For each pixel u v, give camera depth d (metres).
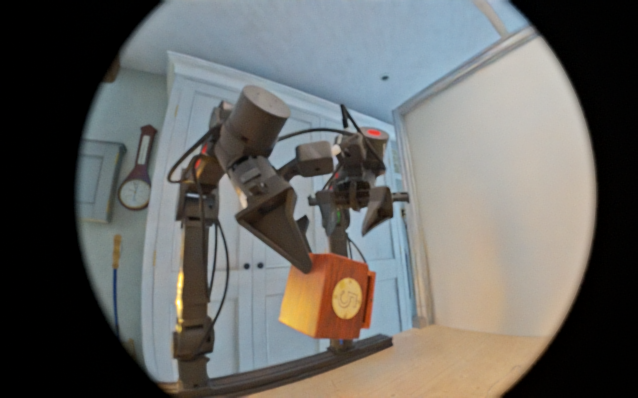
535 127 0.618
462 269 0.774
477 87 0.783
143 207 1.189
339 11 1.139
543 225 0.583
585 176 0.493
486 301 0.689
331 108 1.550
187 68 1.082
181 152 1.001
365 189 0.376
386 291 1.485
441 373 0.470
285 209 0.213
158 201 0.903
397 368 0.523
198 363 0.391
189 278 0.416
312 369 0.517
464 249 0.777
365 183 0.361
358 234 1.473
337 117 1.605
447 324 0.788
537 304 0.563
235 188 0.267
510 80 0.683
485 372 0.434
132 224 1.159
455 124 0.851
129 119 1.256
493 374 0.416
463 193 0.803
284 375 0.473
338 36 1.298
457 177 0.828
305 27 1.224
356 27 1.242
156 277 0.832
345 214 0.683
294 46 1.349
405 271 1.616
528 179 0.629
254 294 1.031
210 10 1.048
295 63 1.483
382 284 1.481
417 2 1.087
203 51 1.303
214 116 0.303
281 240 0.219
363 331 1.312
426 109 0.970
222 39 1.240
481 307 0.699
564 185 0.544
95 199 0.994
